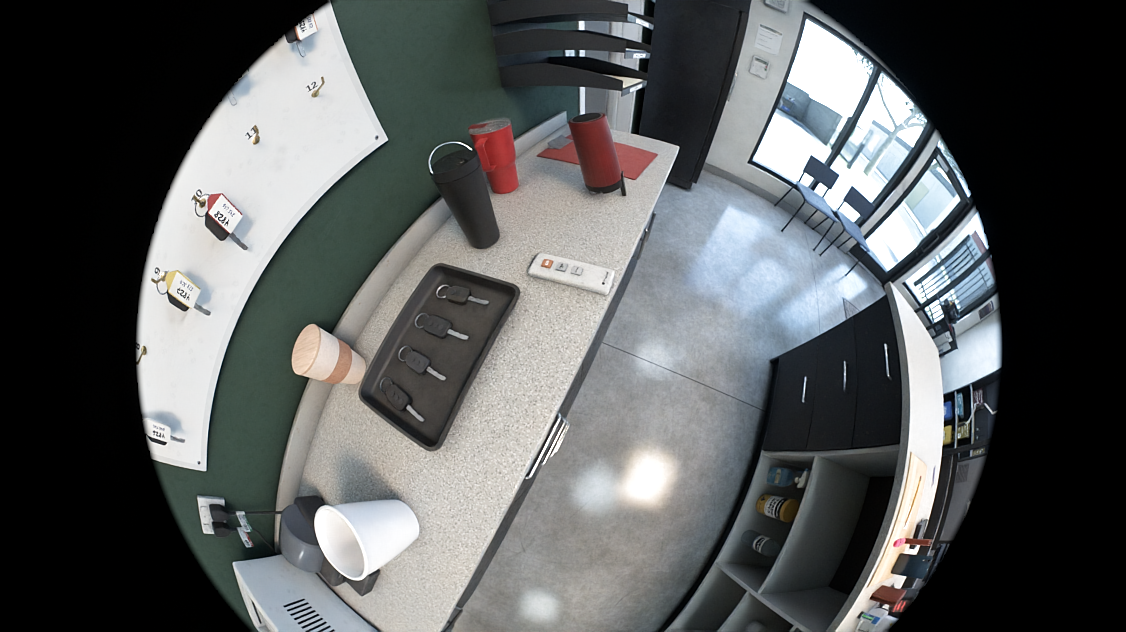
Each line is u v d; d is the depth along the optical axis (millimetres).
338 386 380
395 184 356
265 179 109
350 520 177
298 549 152
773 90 806
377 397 368
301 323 289
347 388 379
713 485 1059
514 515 877
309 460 321
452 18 132
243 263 135
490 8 148
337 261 322
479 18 167
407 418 355
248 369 189
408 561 267
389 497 310
